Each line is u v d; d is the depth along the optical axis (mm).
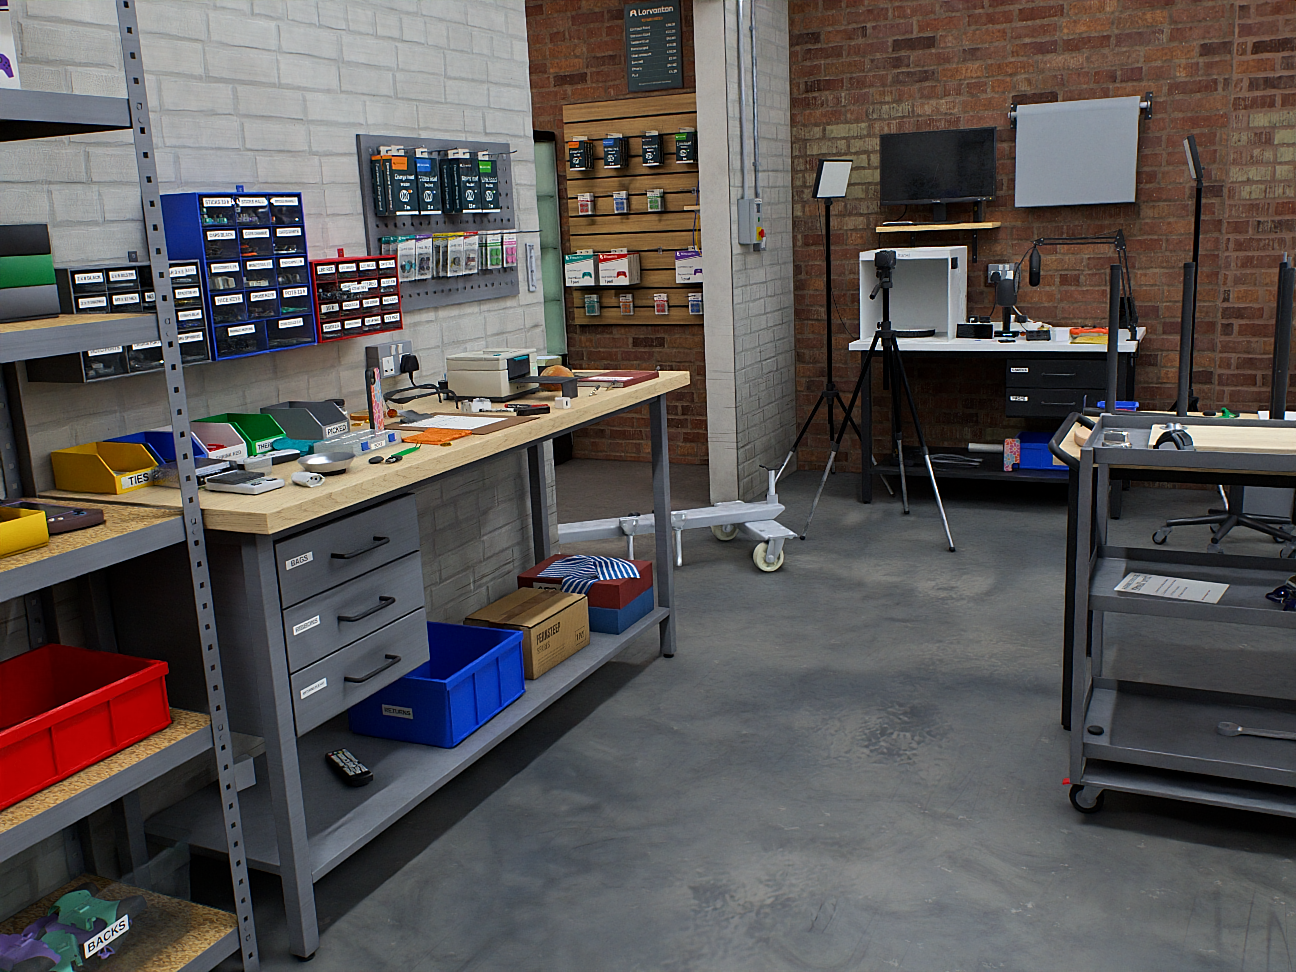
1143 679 3433
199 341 2458
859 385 4916
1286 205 5179
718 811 2789
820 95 5938
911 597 4243
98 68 2359
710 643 3882
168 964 2098
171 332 1987
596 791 2915
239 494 2184
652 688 3534
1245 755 2598
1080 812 2708
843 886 2457
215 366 2672
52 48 2262
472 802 2888
